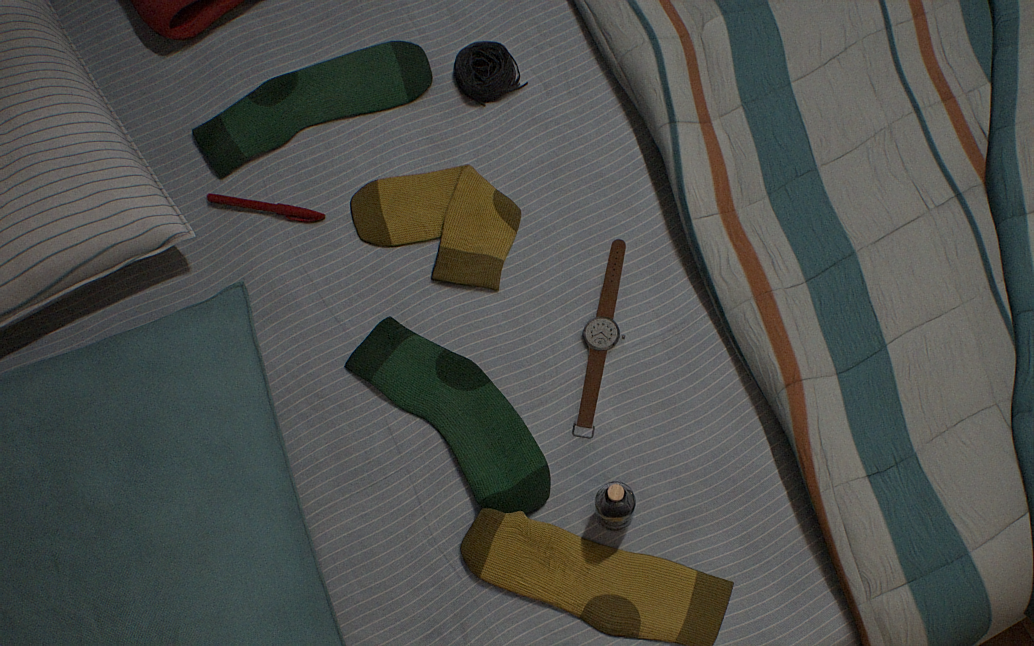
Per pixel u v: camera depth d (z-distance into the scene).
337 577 0.891
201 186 1.001
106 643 0.759
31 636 0.769
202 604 0.765
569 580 0.875
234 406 0.848
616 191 0.986
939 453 0.875
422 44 1.038
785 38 0.993
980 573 0.836
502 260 0.961
